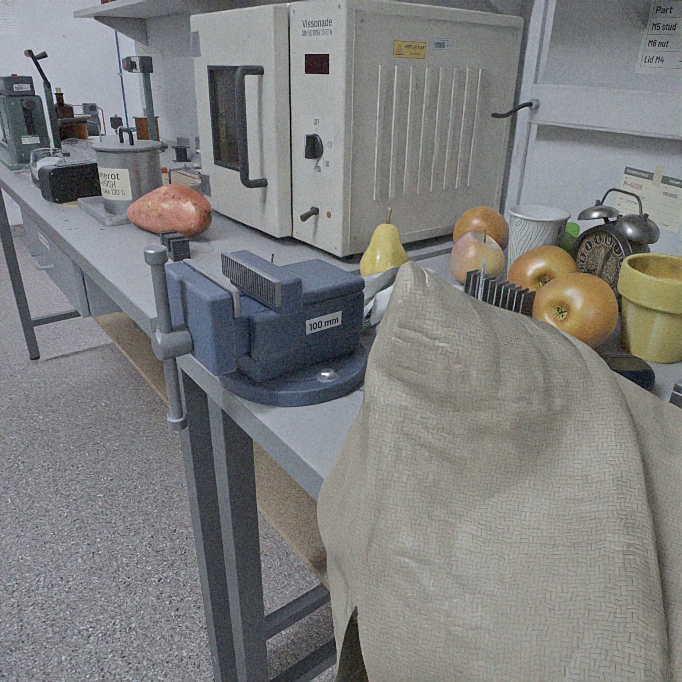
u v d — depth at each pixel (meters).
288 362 0.518
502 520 0.347
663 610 0.284
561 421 0.356
